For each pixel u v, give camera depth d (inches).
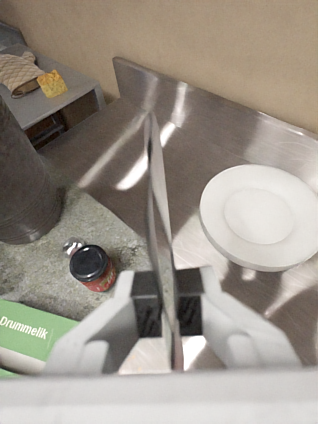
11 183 14.56
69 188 22.73
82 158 25.07
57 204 20.02
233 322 2.46
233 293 16.33
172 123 27.01
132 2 21.17
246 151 22.26
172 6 18.87
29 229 18.00
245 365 1.98
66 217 20.89
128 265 17.96
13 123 14.28
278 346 2.11
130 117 28.29
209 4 16.90
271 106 18.67
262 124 19.27
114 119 28.34
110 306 2.84
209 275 3.25
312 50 14.58
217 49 18.65
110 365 2.32
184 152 24.28
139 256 18.29
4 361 13.85
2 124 13.18
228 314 2.53
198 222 19.64
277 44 15.64
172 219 20.01
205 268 3.42
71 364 2.13
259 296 16.08
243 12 15.78
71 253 17.54
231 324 2.50
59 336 13.04
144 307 3.03
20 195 15.51
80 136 27.11
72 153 25.63
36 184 16.56
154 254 2.98
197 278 3.22
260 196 19.36
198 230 19.23
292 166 19.91
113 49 26.97
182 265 17.73
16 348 12.89
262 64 17.09
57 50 35.68
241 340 2.20
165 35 21.07
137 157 24.46
